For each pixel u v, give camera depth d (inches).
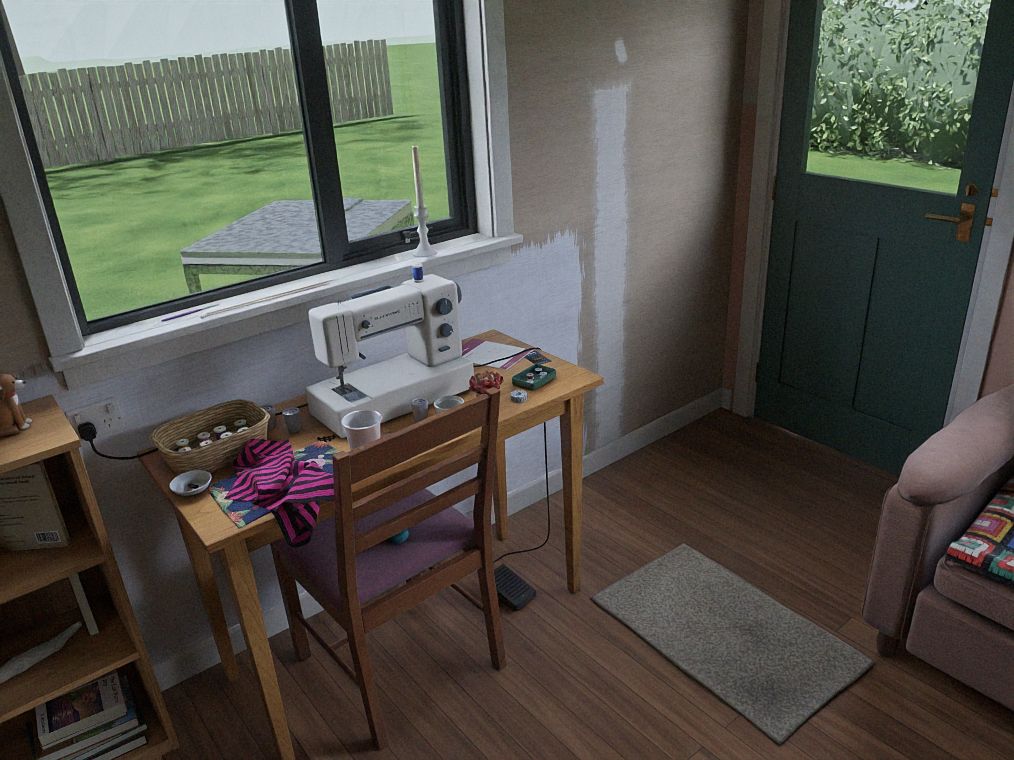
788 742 76.52
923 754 74.28
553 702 82.58
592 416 118.25
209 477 69.26
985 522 77.66
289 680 86.96
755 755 75.43
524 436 110.38
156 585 82.39
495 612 84.38
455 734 79.51
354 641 72.95
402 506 85.23
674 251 118.15
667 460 123.93
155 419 76.83
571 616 93.98
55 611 75.68
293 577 81.65
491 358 90.71
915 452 79.27
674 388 129.06
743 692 82.09
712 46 109.42
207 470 70.92
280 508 65.29
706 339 130.38
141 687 82.19
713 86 112.13
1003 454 79.63
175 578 83.53
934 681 82.07
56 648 70.95
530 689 84.30
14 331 66.61
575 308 108.72
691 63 107.87
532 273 101.75
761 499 113.28
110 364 72.03
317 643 91.91
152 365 74.52
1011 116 89.90
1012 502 80.16
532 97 92.98
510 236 95.76
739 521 108.91
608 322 113.87
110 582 70.92
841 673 83.57
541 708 81.95
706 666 85.57
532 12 89.21
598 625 92.40
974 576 72.90
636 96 103.38
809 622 90.61
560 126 97.00
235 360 80.16
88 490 63.70
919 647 79.37
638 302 116.64
